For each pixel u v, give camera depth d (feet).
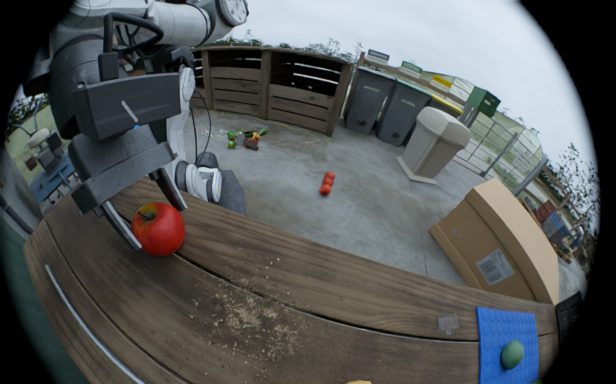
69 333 0.254
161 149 0.490
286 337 0.489
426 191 5.354
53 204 2.391
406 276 0.693
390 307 0.592
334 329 0.525
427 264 3.366
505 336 0.432
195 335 0.441
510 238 2.059
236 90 6.658
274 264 0.666
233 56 7.018
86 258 0.479
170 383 0.314
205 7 0.554
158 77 0.246
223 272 0.610
